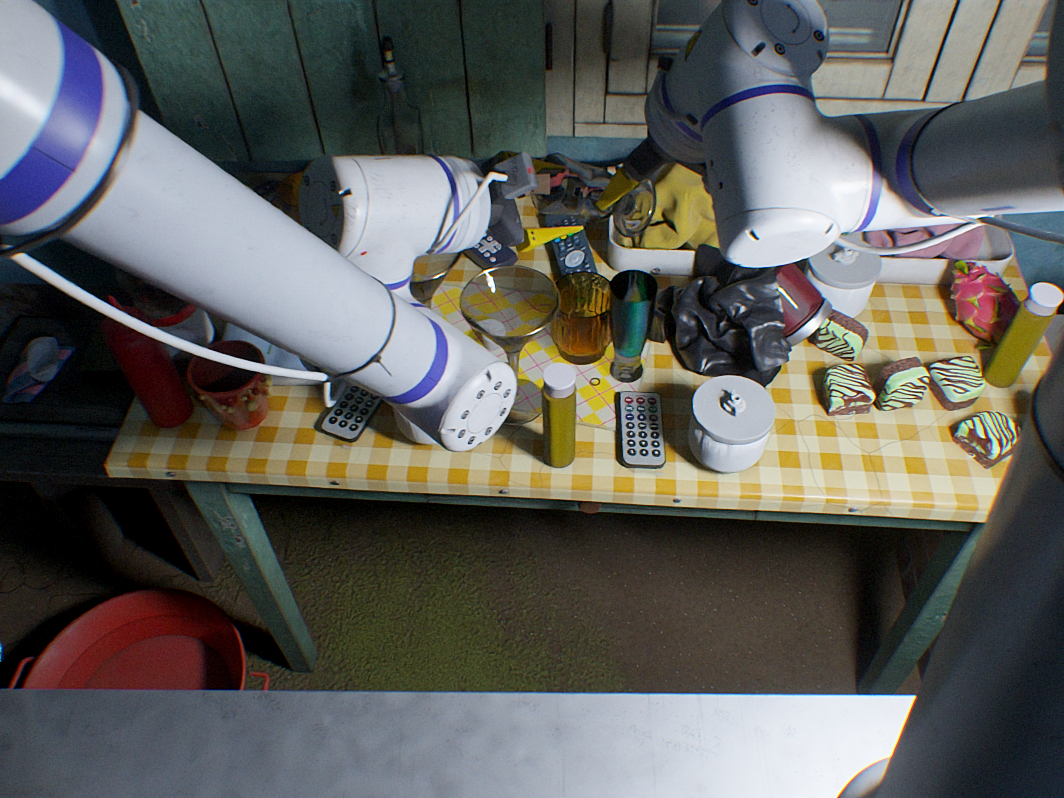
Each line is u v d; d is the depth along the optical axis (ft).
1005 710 1.190
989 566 1.173
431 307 4.164
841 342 3.807
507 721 3.010
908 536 5.838
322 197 2.752
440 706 3.046
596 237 4.459
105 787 2.904
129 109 1.534
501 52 3.962
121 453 3.688
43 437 5.157
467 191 2.947
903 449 3.618
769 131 2.431
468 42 3.926
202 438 3.728
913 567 5.725
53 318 6.021
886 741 2.942
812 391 3.816
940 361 3.757
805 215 2.382
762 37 2.438
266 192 4.662
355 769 2.922
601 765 2.914
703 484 3.533
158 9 3.817
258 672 5.265
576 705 3.039
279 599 4.897
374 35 3.903
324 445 3.692
